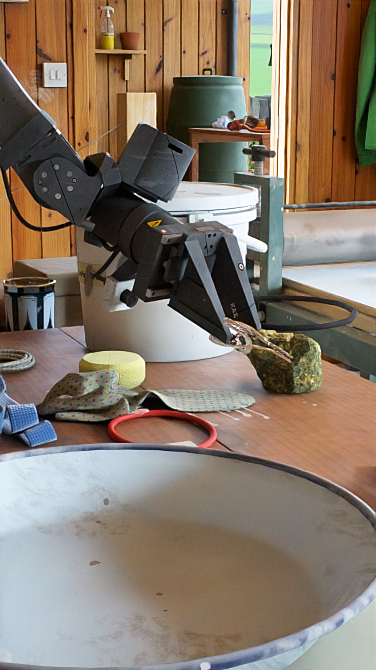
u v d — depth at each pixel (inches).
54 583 24.96
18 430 36.95
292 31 168.66
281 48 172.39
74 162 41.78
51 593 24.46
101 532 27.74
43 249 160.34
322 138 174.56
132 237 41.83
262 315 62.40
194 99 246.84
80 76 156.63
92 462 28.92
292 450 36.73
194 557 26.39
